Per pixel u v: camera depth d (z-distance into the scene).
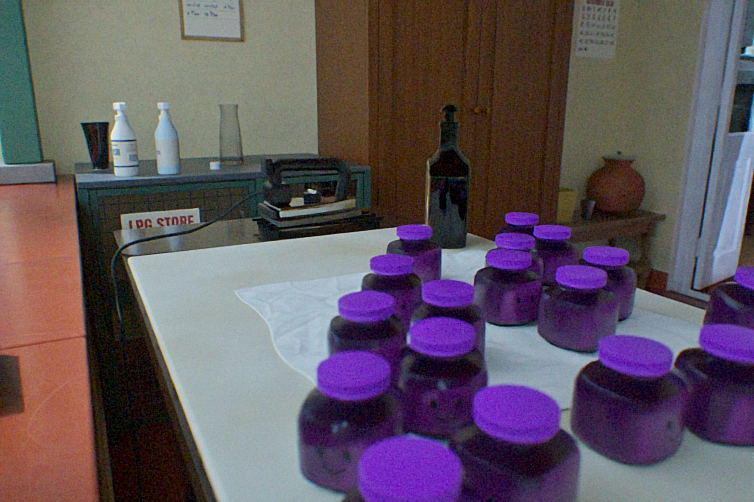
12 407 0.479
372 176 2.072
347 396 0.331
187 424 0.440
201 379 0.486
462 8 2.088
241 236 1.059
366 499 0.247
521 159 2.379
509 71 2.249
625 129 3.324
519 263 0.583
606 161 3.061
